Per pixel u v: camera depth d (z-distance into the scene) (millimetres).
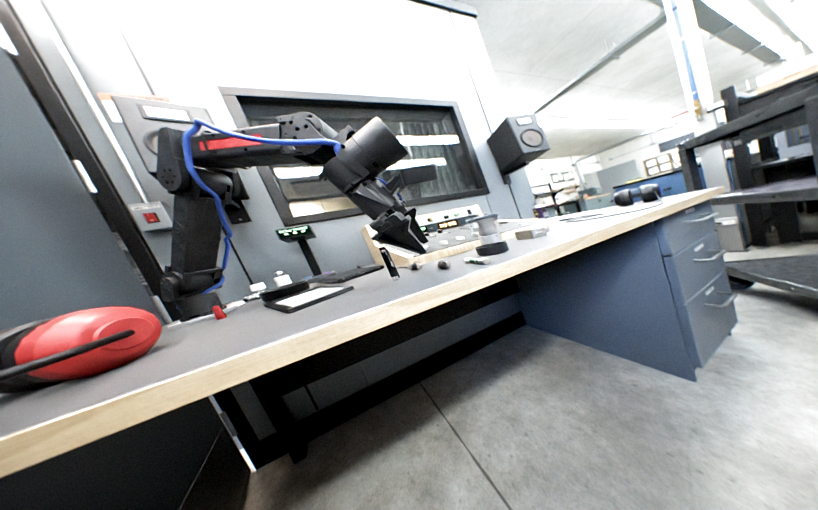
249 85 721
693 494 403
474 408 706
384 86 916
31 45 535
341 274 568
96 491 320
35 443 127
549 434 570
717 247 690
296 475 620
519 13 1566
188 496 442
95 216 542
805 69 1135
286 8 779
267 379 649
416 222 334
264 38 746
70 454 312
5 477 253
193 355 195
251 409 679
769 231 1664
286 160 299
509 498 459
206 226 363
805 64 1136
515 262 291
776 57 2915
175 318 611
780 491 382
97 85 582
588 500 428
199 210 342
